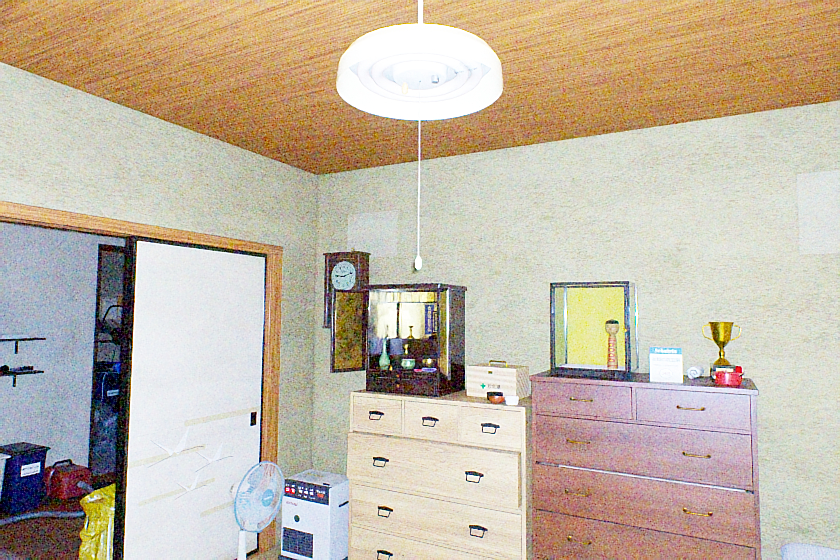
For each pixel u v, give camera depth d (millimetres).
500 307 3220
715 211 2719
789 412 2524
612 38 1965
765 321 2591
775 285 2581
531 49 2051
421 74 1438
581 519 2487
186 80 2349
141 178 2719
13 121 2225
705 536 2216
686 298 2756
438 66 1417
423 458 2825
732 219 2682
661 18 1831
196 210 3005
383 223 3645
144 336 2751
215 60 2161
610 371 2544
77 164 2445
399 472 2886
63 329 4649
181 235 2916
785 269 2566
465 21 1859
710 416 2271
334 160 3556
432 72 1425
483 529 2700
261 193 3443
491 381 2940
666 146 2846
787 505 2505
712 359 2685
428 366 3040
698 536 2228
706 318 2708
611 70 2222
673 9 1777
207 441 3074
